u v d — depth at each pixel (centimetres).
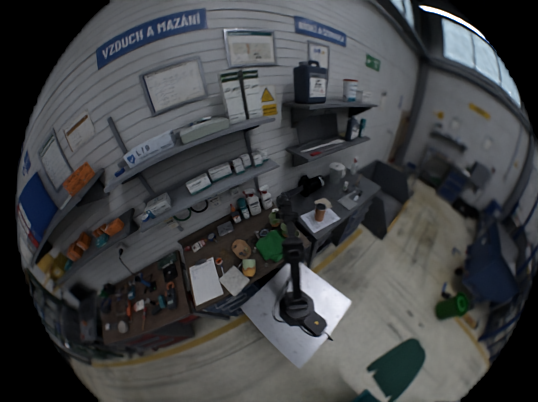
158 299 69.0
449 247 147.6
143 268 89.0
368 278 150.2
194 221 100.9
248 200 111.3
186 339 107.8
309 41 62.5
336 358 93.2
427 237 172.1
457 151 179.4
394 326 102.0
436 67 120.5
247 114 66.1
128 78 30.2
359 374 75.0
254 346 109.6
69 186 23.0
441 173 239.0
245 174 79.0
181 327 103.2
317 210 108.7
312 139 114.6
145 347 74.6
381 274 150.2
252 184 114.4
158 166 65.1
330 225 113.8
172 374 72.4
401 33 78.6
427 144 245.3
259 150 83.5
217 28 37.7
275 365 94.5
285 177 131.4
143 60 29.5
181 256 110.7
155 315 63.3
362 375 73.3
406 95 180.3
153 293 74.7
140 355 76.4
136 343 59.1
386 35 76.9
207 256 96.6
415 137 266.6
